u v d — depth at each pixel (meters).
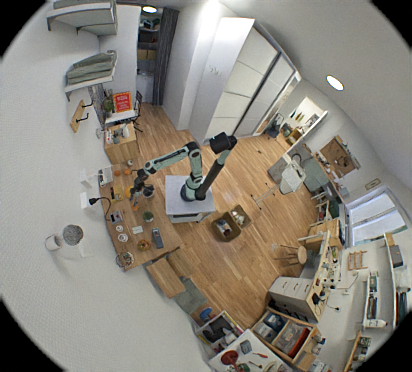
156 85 2.040
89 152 0.570
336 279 0.619
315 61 0.858
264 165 2.761
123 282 0.358
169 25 0.967
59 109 0.222
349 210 1.758
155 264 0.769
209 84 1.508
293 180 1.341
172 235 0.636
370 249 0.587
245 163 2.534
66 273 0.114
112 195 0.608
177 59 1.461
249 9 0.485
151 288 0.606
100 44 0.586
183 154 0.505
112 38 0.621
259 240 1.660
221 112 1.867
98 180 0.643
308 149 2.874
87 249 0.249
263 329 0.681
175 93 1.953
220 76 1.284
